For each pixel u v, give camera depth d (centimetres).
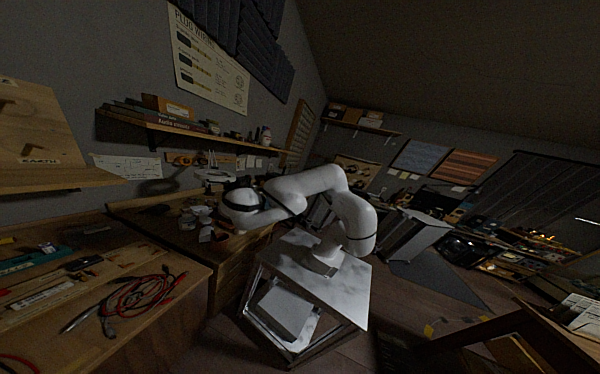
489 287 178.4
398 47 98.7
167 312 37.2
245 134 103.5
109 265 37.8
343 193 32.4
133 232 50.8
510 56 85.4
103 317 28.9
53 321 27.0
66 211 48.9
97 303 30.9
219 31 59.3
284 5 76.1
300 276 49.1
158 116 45.3
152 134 58.2
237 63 73.7
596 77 84.7
